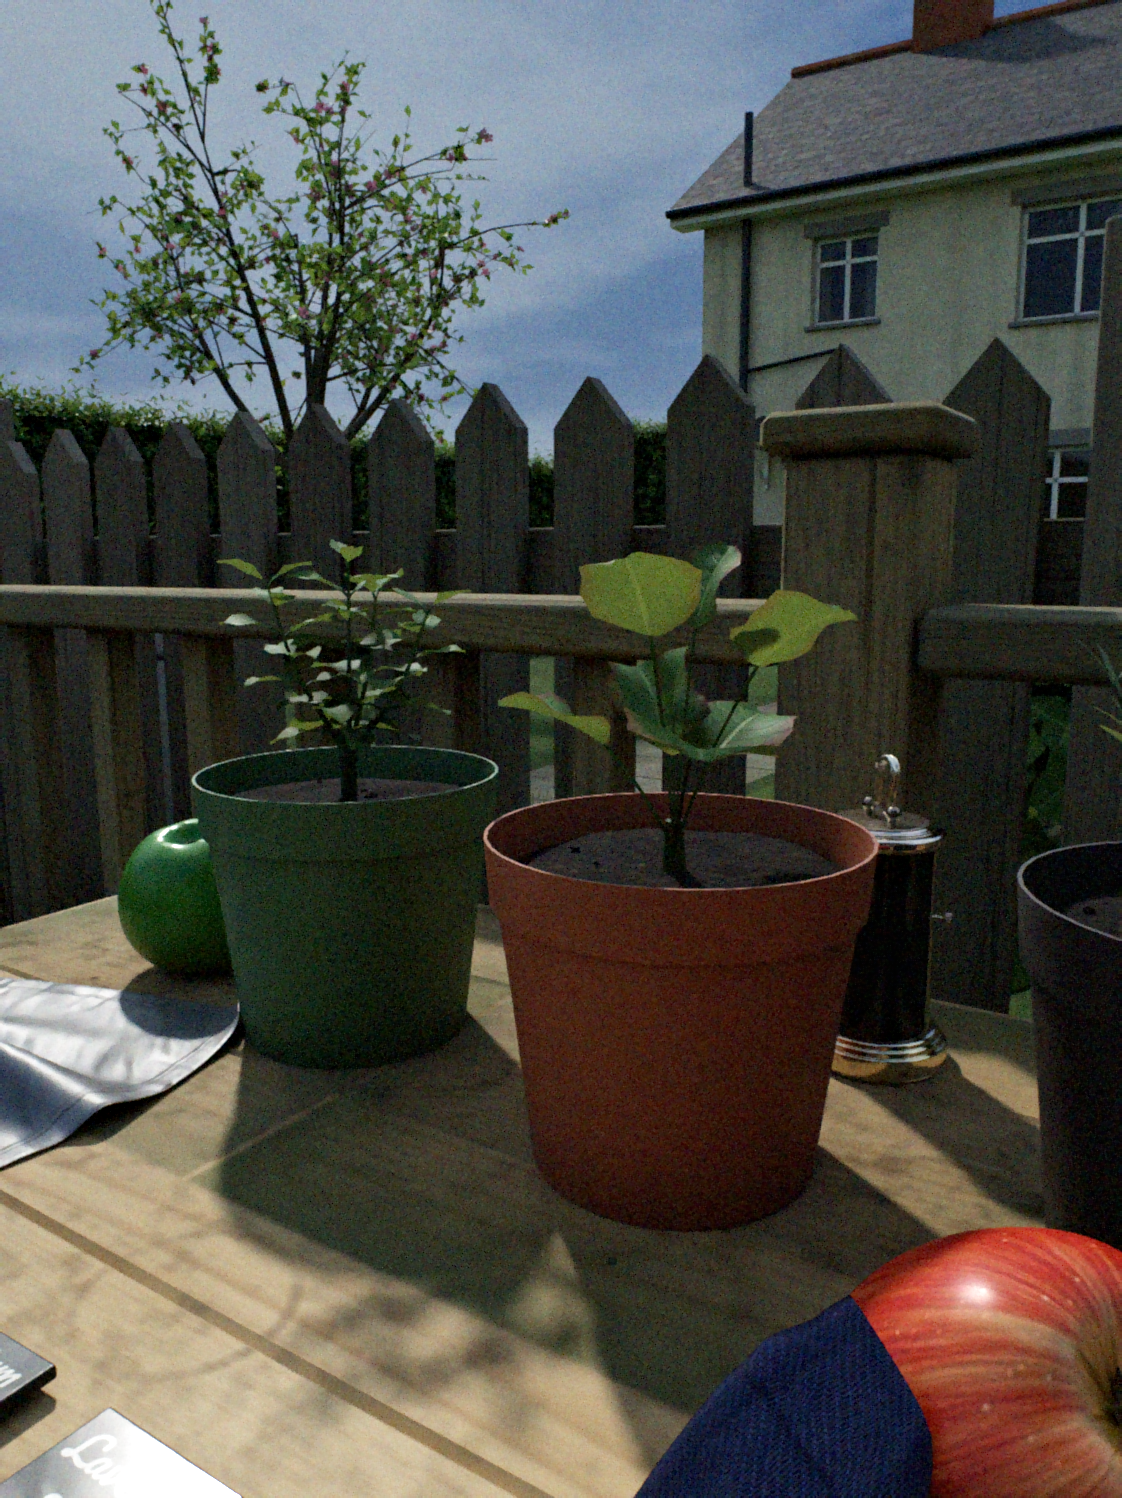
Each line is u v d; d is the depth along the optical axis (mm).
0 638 1653
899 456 560
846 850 386
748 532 972
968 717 877
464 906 467
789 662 607
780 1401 181
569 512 1054
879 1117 412
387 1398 274
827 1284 317
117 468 1418
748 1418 181
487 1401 273
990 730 869
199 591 885
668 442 988
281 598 447
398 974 447
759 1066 330
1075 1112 294
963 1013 505
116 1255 331
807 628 330
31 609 995
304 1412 269
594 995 328
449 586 1176
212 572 1380
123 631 936
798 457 592
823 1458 174
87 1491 237
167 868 527
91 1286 316
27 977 555
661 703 366
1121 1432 181
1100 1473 169
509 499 1090
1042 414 816
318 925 433
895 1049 439
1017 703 855
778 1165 346
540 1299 311
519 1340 295
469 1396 275
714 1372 282
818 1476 172
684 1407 270
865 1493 170
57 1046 469
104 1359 287
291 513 1258
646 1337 295
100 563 1504
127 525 1423
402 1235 340
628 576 327
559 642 686
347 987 441
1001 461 837
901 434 547
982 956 897
